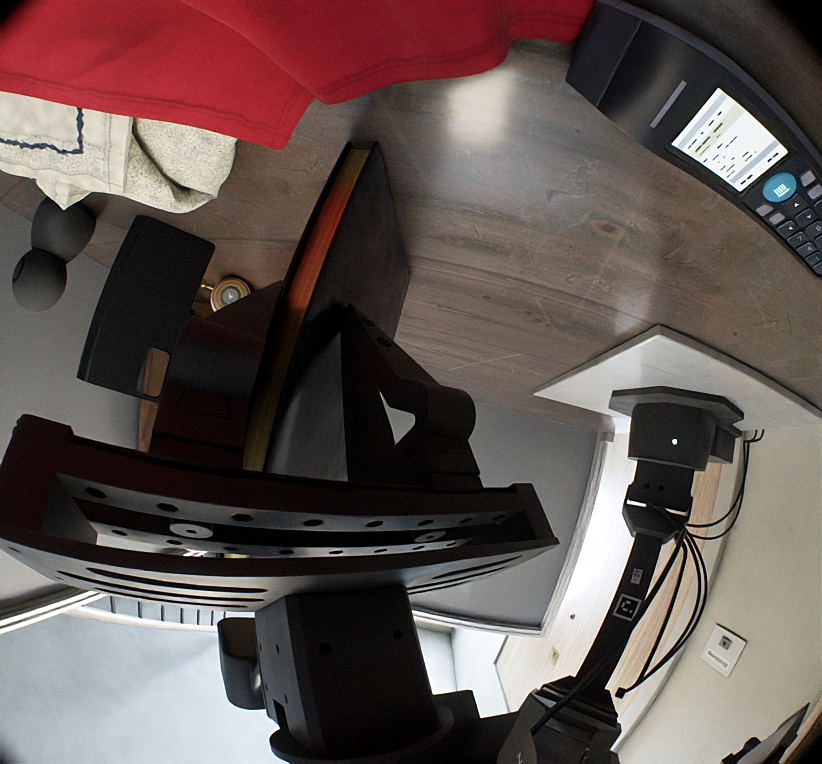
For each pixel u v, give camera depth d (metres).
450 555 0.053
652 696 0.321
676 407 0.303
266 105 0.090
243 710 0.929
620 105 0.054
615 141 0.083
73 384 0.370
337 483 0.070
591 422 0.722
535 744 0.103
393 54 0.068
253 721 0.883
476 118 0.098
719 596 0.317
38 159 0.057
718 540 0.367
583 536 0.788
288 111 0.098
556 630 0.832
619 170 0.096
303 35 0.058
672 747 0.190
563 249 0.167
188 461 0.050
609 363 0.289
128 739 0.440
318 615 0.051
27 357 0.267
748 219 0.074
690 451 0.283
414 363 0.118
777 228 0.053
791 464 0.251
